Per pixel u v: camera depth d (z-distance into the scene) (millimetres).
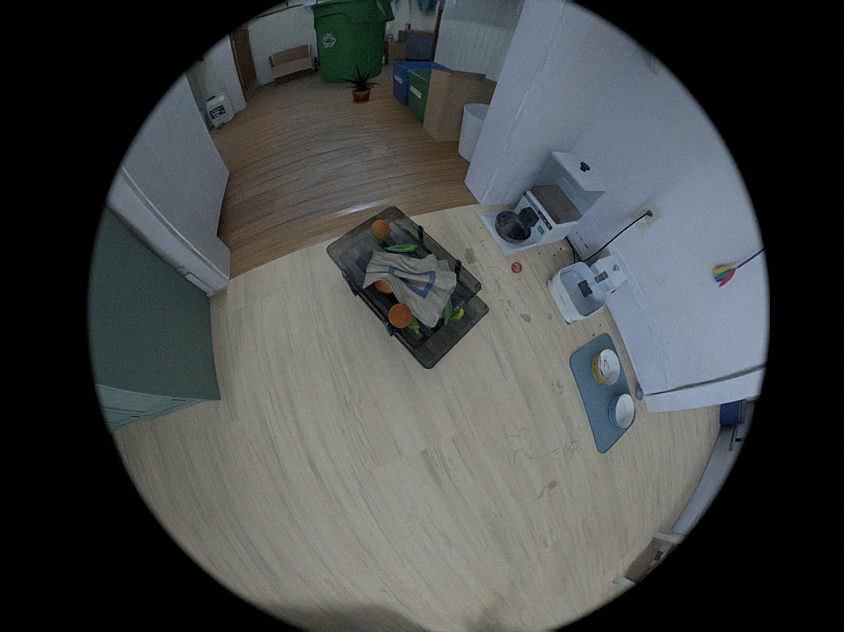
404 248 625
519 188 802
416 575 382
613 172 551
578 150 637
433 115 923
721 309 309
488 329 669
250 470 431
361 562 382
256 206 720
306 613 226
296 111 1031
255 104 1110
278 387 531
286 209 728
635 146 419
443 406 579
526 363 649
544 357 663
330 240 702
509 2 327
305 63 1227
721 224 245
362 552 398
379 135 952
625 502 497
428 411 570
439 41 855
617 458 566
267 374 537
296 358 566
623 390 656
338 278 661
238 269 620
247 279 617
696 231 343
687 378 462
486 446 554
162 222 273
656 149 354
